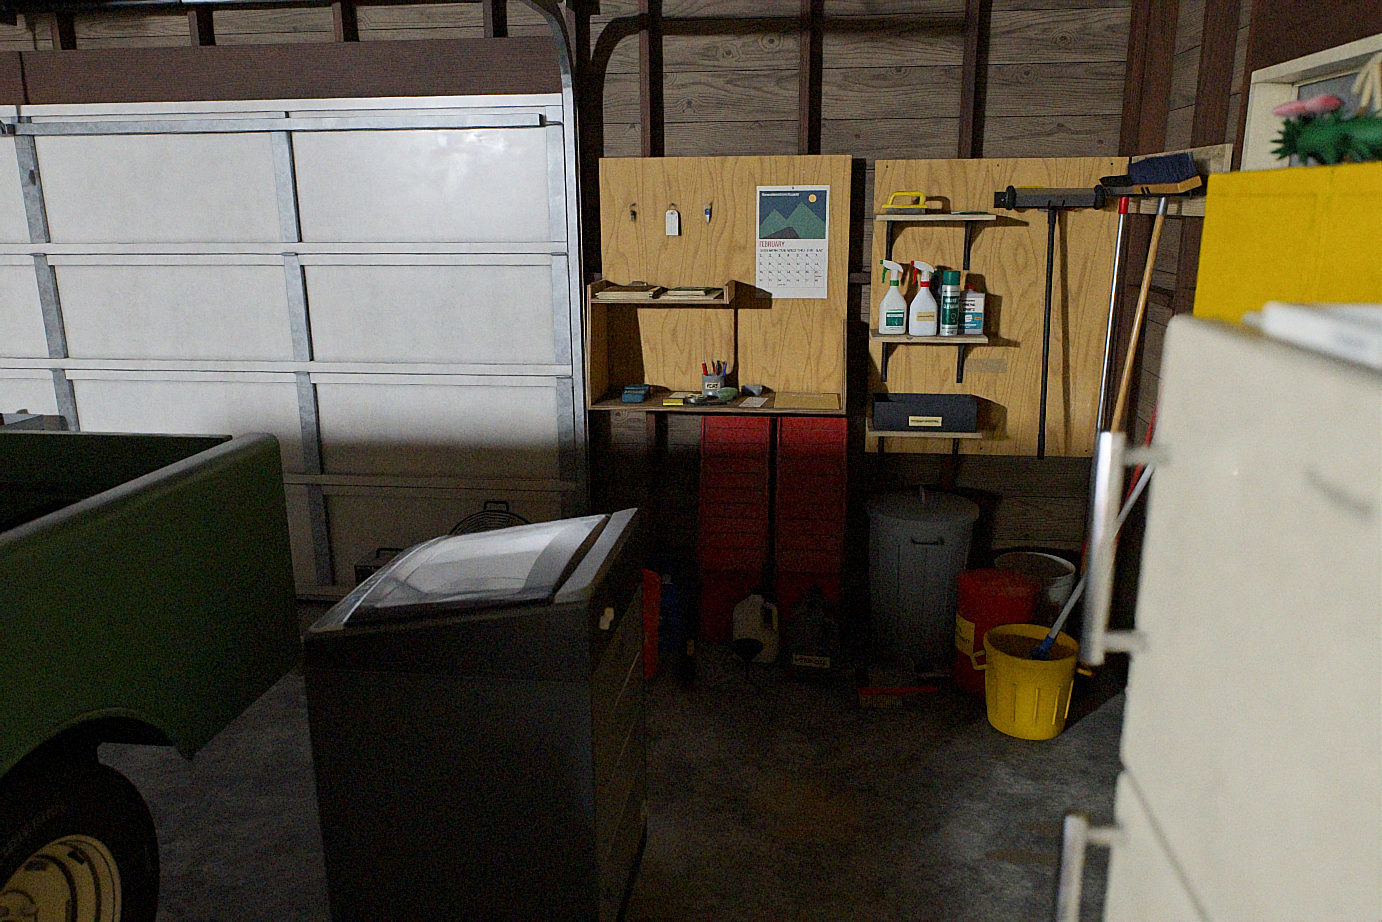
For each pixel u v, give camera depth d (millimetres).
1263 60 2688
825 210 3957
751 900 2657
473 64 4009
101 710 2055
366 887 2275
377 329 4307
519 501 4417
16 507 2817
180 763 3329
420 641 2105
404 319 4281
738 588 4176
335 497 4524
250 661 2606
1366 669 581
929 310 3808
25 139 4265
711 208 4013
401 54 4035
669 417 4351
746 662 3857
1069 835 1015
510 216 4118
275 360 4393
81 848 2136
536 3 3388
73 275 4423
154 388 4506
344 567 4604
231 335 4398
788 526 4133
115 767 3308
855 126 3969
